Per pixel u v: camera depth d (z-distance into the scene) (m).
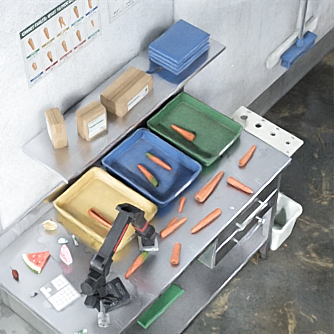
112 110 3.625
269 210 4.441
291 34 5.187
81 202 3.962
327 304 4.623
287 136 4.224
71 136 3.555
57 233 3.856
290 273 4.748
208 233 3.855
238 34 4.601
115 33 3.642
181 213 3.926
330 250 4.845
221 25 4.387
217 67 4.609
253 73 5.039
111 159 4.098
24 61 3.241
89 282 3.357
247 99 5.173
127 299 3.615
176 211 3.933
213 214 3.883
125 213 3.386
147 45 3.905
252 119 4.297
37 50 3.269
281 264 4.786
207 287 4.432
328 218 4.987
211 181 4.005
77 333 3.523
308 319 4.565
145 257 3.749
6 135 3.403
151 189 4.010
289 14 5.004
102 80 3.756
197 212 3.929
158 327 4.285
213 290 4.421
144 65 3.823
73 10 3.318
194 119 4.292
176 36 3.812
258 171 4.083
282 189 5.123
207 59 3.847
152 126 4.247
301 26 5.049
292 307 4.611
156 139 4.147
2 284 3.689
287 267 4.773
